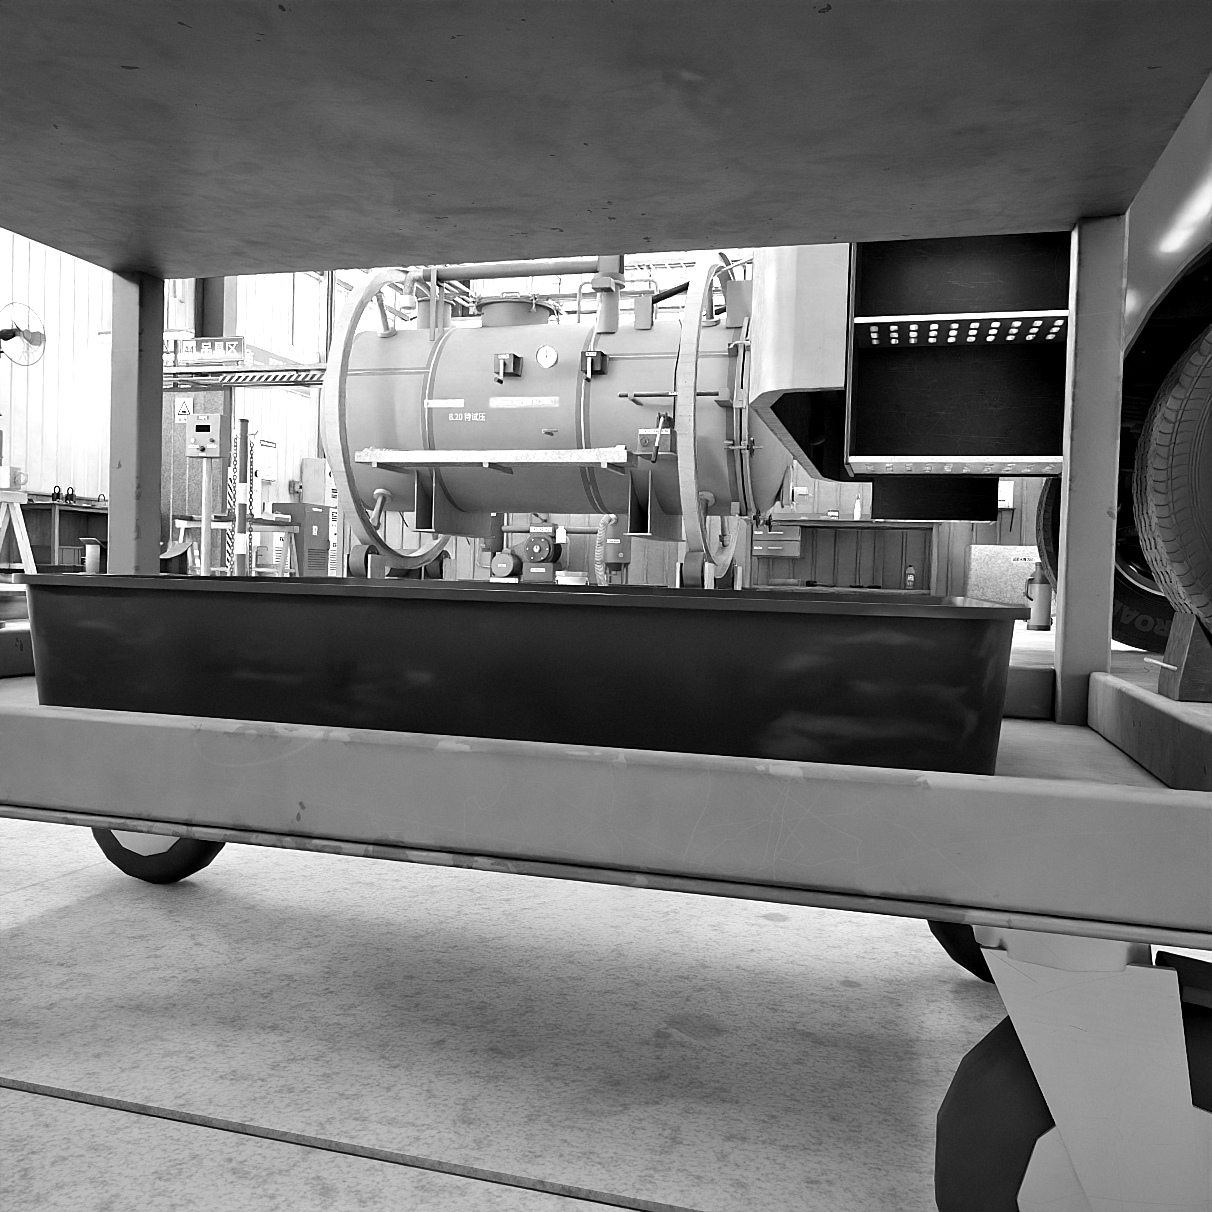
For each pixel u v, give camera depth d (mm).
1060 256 2575
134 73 509
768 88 505
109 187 666
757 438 6935
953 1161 332
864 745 372
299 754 338
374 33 464
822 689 374
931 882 287
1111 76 483
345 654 424
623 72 493
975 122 536
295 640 429
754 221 694
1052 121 532
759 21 445
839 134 555
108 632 453
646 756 309
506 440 7359
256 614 433
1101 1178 314
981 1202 326
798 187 631
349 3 440
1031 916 282
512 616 403
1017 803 281
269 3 442
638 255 21656
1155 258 2265
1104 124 534
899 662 366
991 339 2582
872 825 291
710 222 698
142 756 354
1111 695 597
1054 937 311
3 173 647
